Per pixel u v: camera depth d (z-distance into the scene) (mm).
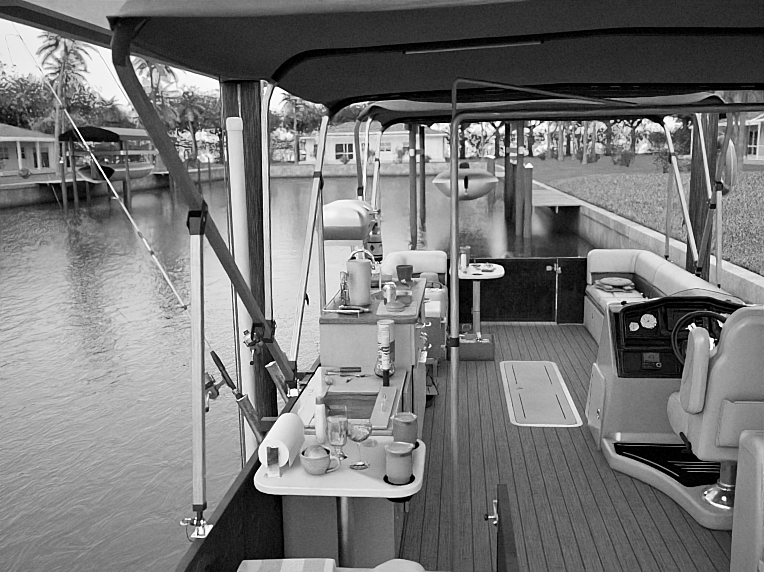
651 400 4037
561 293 7196
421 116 6899
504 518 2146
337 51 2743
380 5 1348
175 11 1397
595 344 6512
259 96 4000
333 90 3472
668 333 4093
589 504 3609
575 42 2803
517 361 6031
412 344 3681
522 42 2677
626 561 3108
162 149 1833
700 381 2998
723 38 2729
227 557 2260
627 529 3367
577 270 7139
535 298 7231
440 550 3223
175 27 1682
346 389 3291
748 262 10164
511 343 6604
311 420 2929
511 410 4910
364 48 2732
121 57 1564
